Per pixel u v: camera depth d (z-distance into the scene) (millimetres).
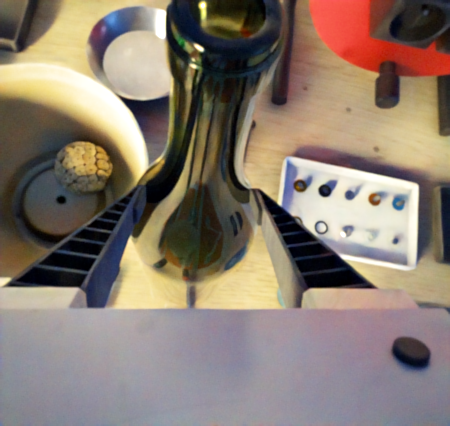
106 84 397
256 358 66
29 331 70
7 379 59
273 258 145
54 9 426
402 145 454
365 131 450
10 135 345
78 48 419
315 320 77
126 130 323
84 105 334
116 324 73
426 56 392
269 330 73
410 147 455
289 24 450
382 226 421
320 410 57
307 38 469
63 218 360
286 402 58
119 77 415
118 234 138
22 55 408
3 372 61
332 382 62
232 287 383
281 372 64
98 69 404
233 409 56
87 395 57
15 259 323
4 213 352
